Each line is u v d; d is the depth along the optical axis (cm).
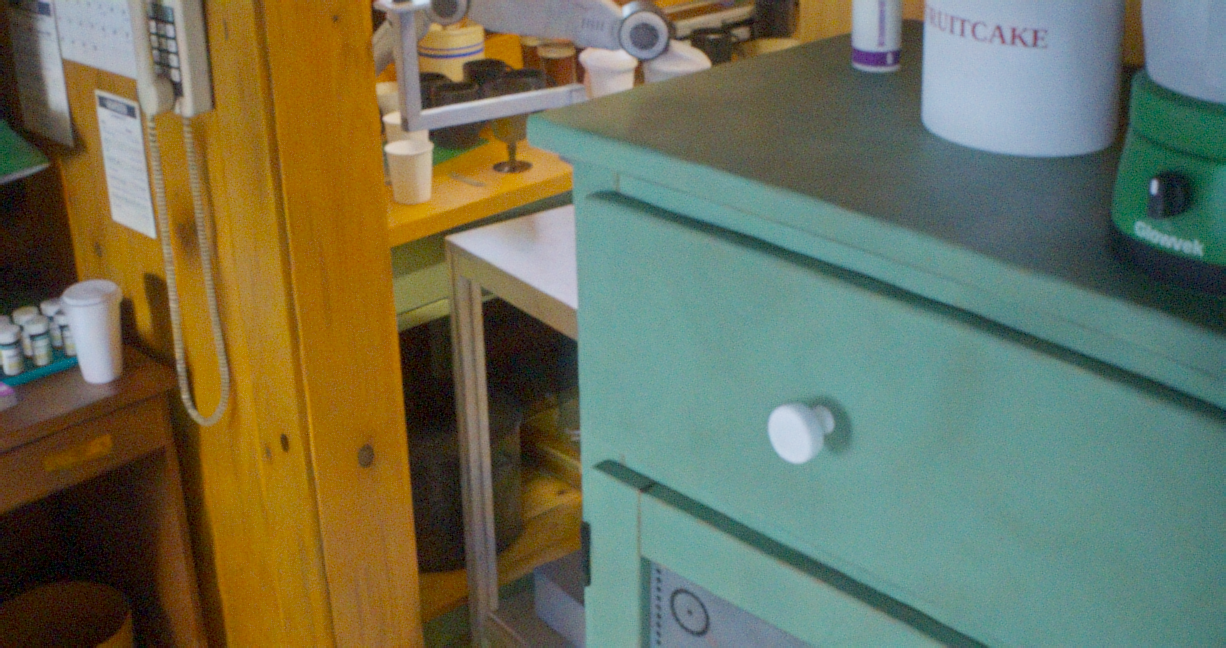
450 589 314.1
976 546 87.3
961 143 94.1
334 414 234.7
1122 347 76.9
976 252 79.5
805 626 101.2
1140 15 108.6
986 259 79.0
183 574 275.2
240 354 242.4
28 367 260.8
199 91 218.4
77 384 254.1
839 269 89.9
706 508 107.2
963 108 92.9
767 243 94.3
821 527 96.8
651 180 96.6
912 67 110.1
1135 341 73.3
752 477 100.2
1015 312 81.6
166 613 288.3
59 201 276.5
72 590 295.3
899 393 87.8
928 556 90.5
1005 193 86.6
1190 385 74.3
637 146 96.8
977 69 90.9
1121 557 79.3
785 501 98.5
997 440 83.4
